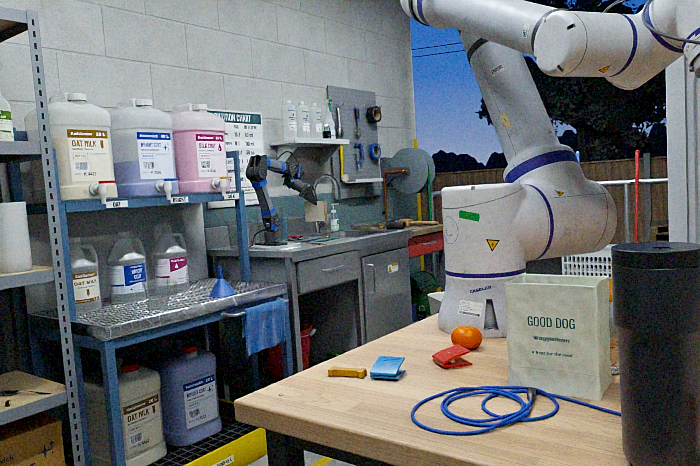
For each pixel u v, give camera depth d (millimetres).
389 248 3372
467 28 1208
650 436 565
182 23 2967
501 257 1113
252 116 3328
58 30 2470
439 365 961
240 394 3266
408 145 4658
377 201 4318
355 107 4057
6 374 2276
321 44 3819
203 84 3067
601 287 804
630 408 580
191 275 2944
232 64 3223
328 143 3559
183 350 2499
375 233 3341
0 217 1920
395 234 3370
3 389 2089
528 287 812
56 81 2464
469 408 773
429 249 3841
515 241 1124
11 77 2323
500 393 803
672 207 2566
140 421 2278
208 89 3092
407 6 1392
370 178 4206
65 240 2122
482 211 1107
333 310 3287
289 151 3104
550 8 1014
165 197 2454
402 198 4588
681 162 2530
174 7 2926
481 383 864
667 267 539
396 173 4297
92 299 2298
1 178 2294
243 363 3284
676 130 2528
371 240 3183
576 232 1176
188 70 2994
